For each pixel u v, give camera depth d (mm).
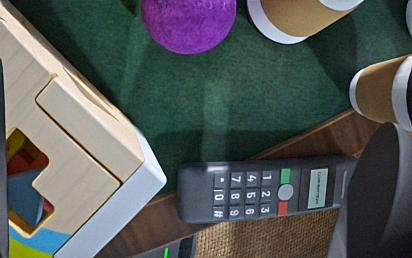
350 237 80
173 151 291
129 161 137
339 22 321
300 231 1074
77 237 132
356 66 323
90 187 134
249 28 305
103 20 285
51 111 133
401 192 52
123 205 136
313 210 285
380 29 330
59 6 279
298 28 256
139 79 288
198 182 268
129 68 287
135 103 287
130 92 287
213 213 268
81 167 134
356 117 321
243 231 1041
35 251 129
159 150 289
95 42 283
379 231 74
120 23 287
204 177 269
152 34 256
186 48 251
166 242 287
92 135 135
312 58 314
